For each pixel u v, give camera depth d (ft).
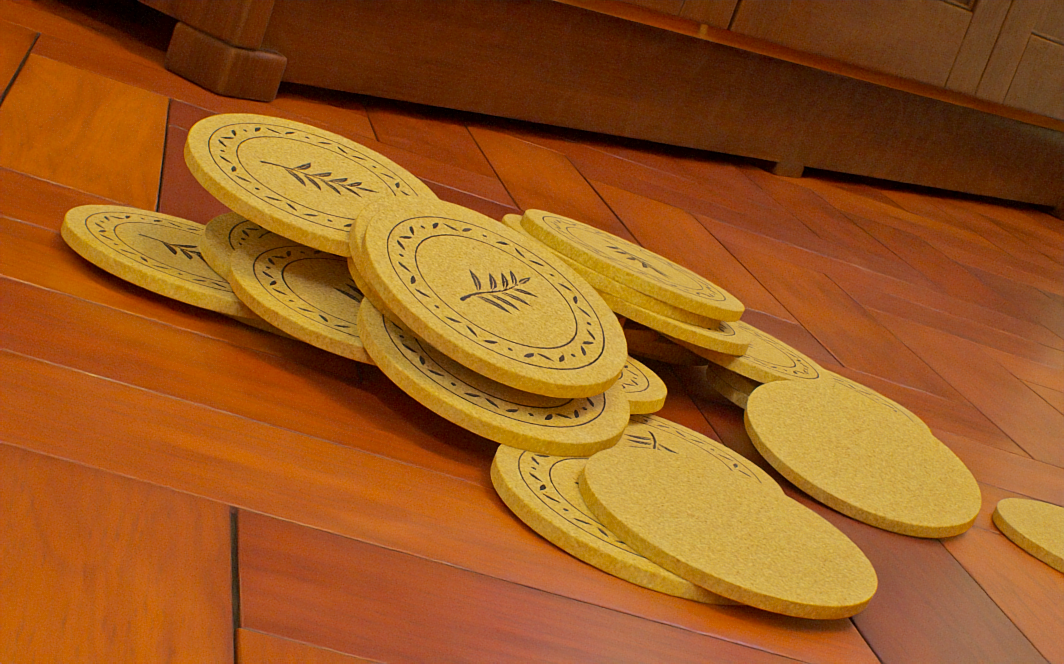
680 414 2.682
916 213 6.154
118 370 2.037
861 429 2.673
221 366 2.172
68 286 2.258
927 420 3.214
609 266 2.608
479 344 2.143
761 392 2.663
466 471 2.120
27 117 3.027
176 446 1.882
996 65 6.451
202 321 2.312
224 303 2.300
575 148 4.852
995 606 2.332
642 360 2.911
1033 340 4.465
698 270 3.809
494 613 1.761
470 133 4.491
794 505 2.237
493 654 1.672
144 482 1.764
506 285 2.286
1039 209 7.819
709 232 4.327
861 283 4.381
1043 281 5.615
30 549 1.547
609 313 2.356
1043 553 2.601
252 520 1.771
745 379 2.764
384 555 1.802
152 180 2.916
